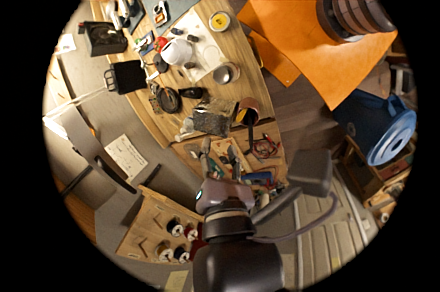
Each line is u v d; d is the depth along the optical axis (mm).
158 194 247
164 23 236
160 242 196
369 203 451
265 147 413
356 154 888
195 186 630
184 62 286
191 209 518
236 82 306
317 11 179
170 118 449
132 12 185
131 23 231
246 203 78
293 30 242
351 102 656
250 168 493
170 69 325
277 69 912
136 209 267
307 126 1146
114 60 317
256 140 404
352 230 402
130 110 401
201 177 702
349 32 150
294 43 263
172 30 224
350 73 242
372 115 420
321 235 590
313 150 51
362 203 548
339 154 1237
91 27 136
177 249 220
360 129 518
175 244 233
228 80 217
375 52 160
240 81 302
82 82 193
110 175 60
